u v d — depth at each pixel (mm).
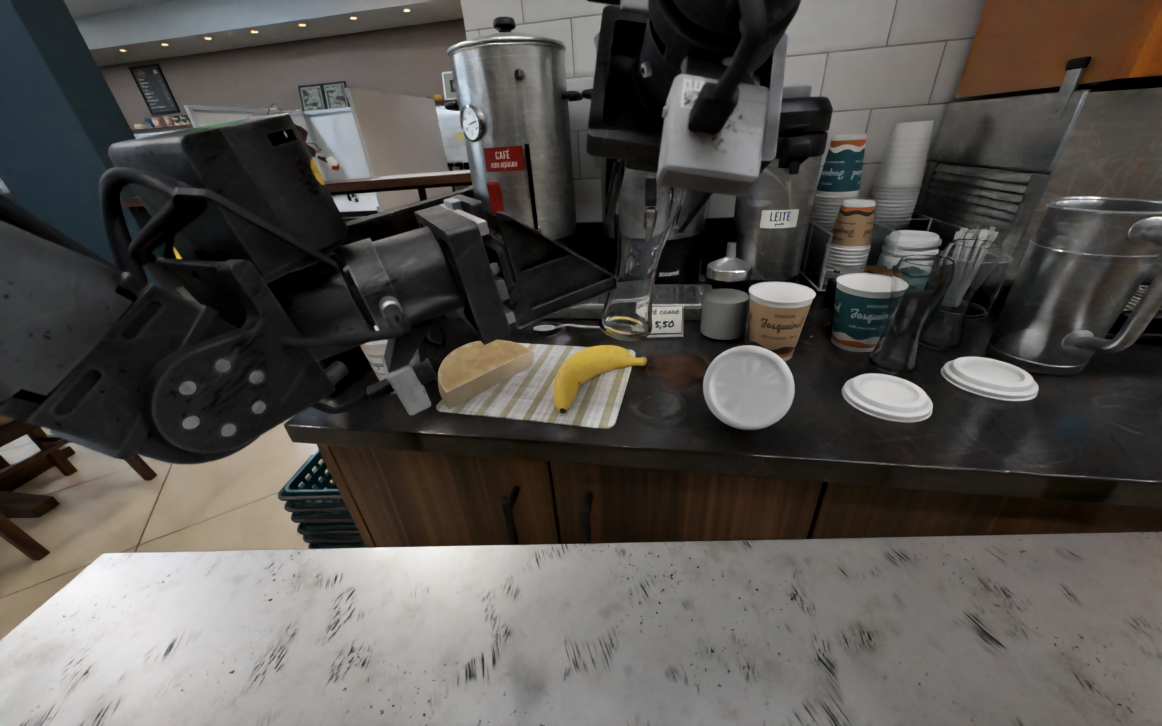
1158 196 550
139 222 2542
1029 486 364
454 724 227
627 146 215
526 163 742
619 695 234
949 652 242
